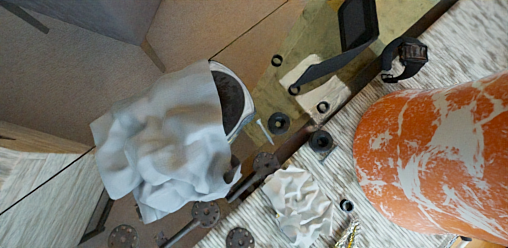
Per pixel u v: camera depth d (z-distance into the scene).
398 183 0.273
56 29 1.111
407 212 0.287
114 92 1.084
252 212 0.316
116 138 0.269
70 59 1.092
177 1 1.193
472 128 0.192
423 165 0.237
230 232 0.305
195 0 1.204
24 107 1.038
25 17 0.997
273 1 1.245
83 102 1.064
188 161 0.209
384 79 0.361
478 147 0.185
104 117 0.287
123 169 0.263
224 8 1.211
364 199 0.333
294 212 0.289
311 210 0.321
